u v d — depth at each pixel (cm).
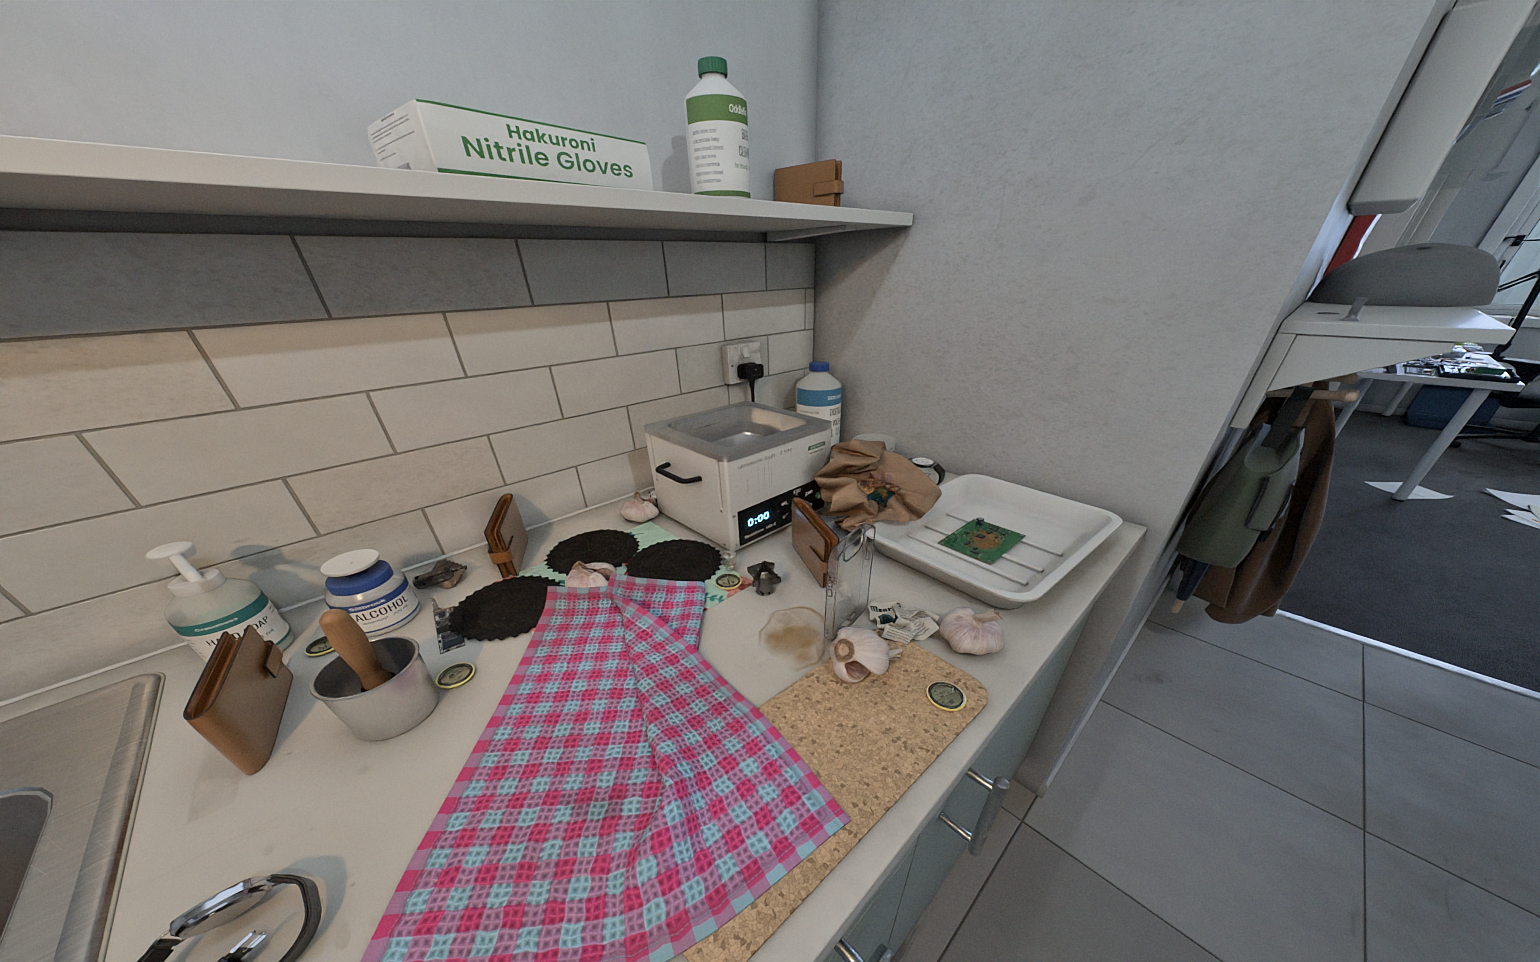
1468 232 293.9
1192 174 52.9
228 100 41.2
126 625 48.1
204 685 37.3
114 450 43.5
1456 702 123.2
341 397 52.7
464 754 38.8
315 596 57.9
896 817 33.6
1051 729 94.9
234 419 47.9
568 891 29.8
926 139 70.3
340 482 55.4
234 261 44.1
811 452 67.2
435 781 36.8
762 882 29.8
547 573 61.8
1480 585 165.7
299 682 46.2
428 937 27.9
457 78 50.1
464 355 59.0
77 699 44.5
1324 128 45.7
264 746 38.7
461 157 39.3
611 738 39.6
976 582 52.3
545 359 65.5
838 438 97.3
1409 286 74.2
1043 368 71.0
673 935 27.5
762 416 75.3
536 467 70.2
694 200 50.6
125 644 48.6
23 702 44.8
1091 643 82.1
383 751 39.3
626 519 74.9
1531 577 169.1
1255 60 47.0
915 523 70.3
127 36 37.0
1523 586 164.7
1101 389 66.8
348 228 48.8
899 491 66.7
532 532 71.9
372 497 58.0
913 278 79.7
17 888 38.9
